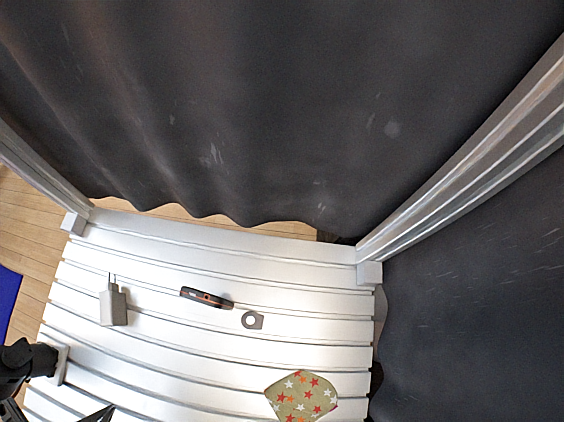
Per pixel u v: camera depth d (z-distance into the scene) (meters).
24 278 1.087
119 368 0.292
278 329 0.347
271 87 0.168
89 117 0.212
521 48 0.088
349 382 0.309
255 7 0.109
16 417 0.107
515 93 0.104
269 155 0.248
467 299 0.193
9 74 0.153
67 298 0.332
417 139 0.191
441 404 0.175
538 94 0.090
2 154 0.199
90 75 0.172
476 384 0.138
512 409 0.099
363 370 0.327
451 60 0.119
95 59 0.158
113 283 0.329
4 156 0.203
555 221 0.105
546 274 0.110
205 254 0.397
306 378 0.308
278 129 0.214
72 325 0.311
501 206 0.159
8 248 1.161
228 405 0.285
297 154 0.252
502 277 0.154
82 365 0.291
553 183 0.106
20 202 1.344
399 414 0.219
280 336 0.343
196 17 0.121
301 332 0.346
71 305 0.328
